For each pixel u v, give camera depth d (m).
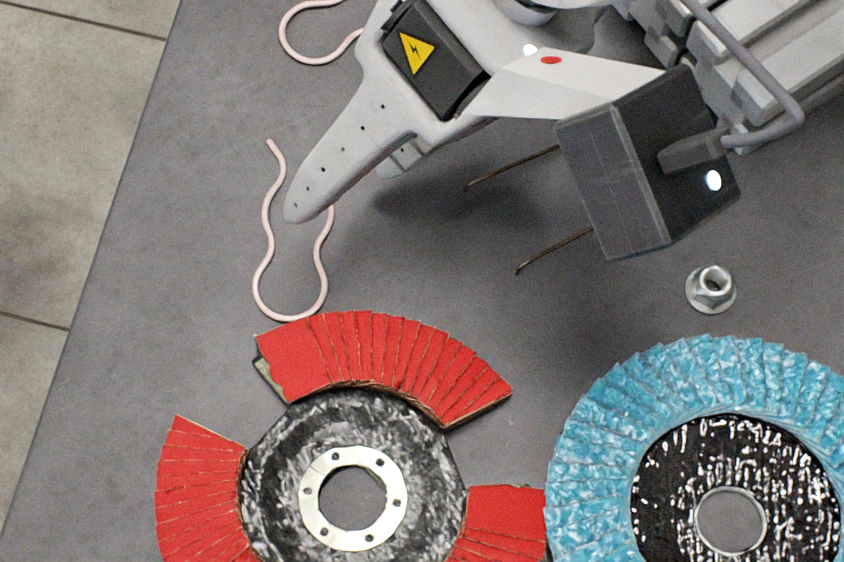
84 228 1.572
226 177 0.611
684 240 0.608
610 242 0.477
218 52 0.629
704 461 0.576
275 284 0.597
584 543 0.554
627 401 0.574
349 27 0.634
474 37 0.502
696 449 0.576
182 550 0.553
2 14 1.648
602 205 0.474
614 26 0.637
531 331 0.594
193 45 0.630
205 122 0.619
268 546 0.558
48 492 0.569
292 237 0.604
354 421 0.577
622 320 0.596
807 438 0.571
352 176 0.537
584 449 0.567
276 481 0.568
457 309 0.596
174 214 0.606
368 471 0.572
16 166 1.592
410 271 0.601
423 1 0.509
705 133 0.465
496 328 0.594
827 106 0.628
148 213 0.606
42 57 1.632
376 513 0.570
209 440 0.566
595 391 0.576
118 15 1.651
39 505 0.568
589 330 0.595
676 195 0.471
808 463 0.573
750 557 0.563
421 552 0.559
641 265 0.604
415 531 0.564
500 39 0.507
